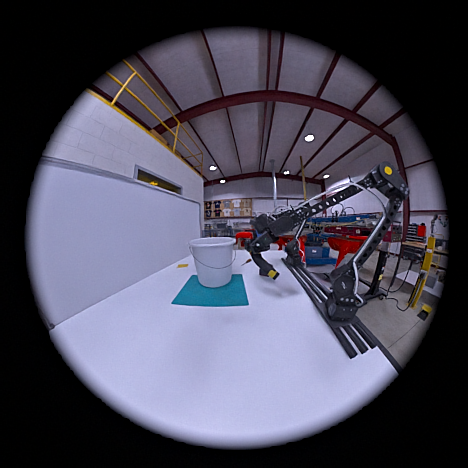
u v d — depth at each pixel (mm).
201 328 293
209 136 3540
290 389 94
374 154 2005
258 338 256
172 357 172
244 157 5554
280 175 7080
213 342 243
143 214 606
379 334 342
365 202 3272
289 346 211
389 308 505
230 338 260
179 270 783
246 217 9131
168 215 871
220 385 120
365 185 179
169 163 1555
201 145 4025
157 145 1180
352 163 3489
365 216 955
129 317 261
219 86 1356
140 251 586
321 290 440
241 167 6761
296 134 3245
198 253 516
